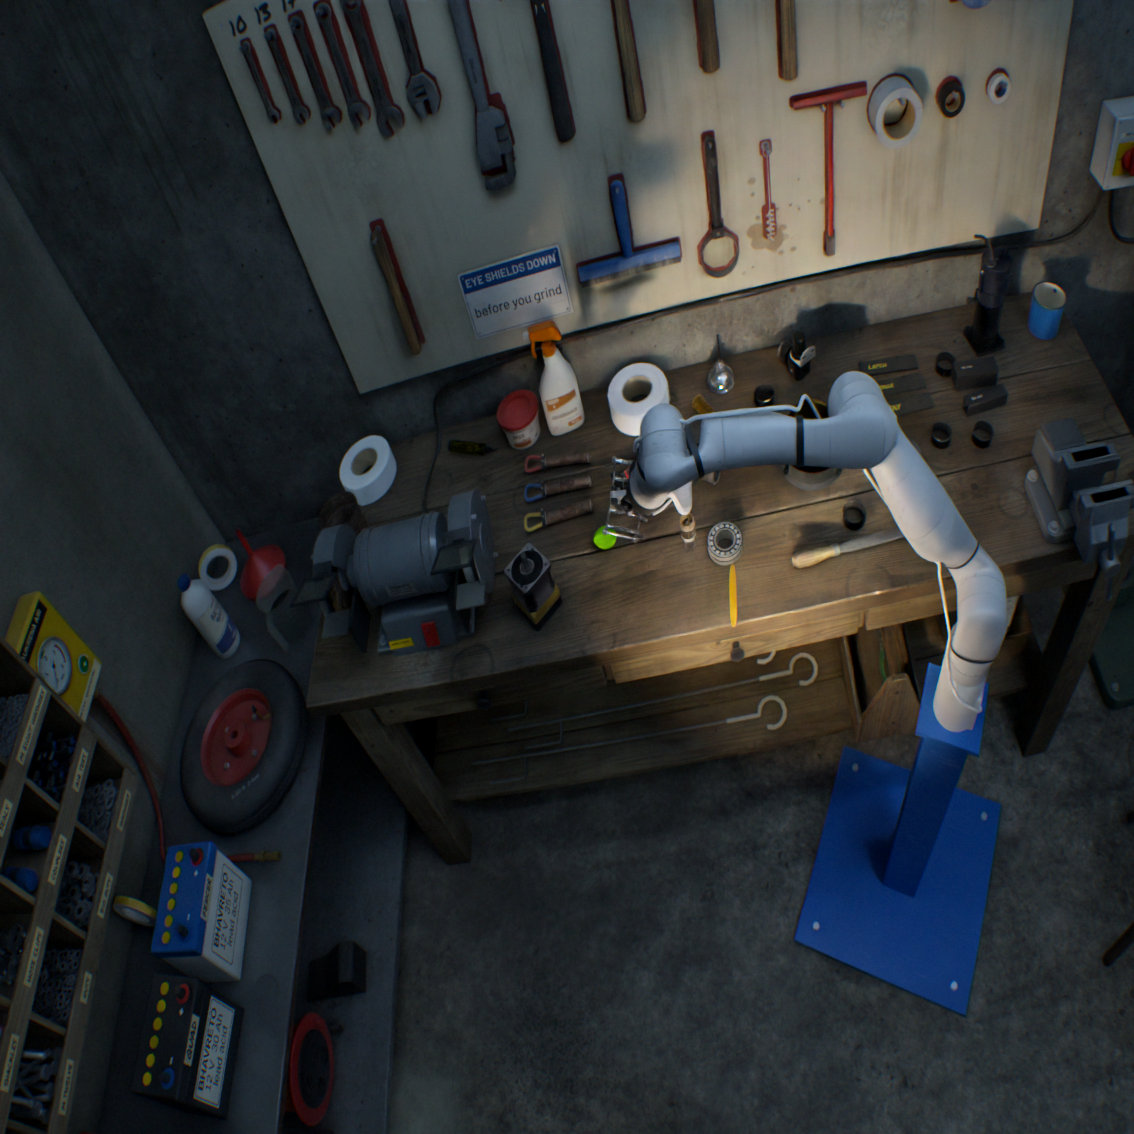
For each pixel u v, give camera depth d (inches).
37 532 63.94
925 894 78.94
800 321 75.11
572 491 74.28
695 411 75.16
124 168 63.01
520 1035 84.43
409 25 55.69
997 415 64.98
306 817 70.72
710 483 70.21
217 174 64.18
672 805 93.55
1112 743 80.21
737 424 44.12
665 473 44.87
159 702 78.77
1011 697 87.08
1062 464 54.35
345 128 61.44
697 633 63.04
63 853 53.72
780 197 65.65
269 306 73.50
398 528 65.46
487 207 66.65
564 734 93.48
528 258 69.86
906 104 59.31
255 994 62.90
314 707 70.08
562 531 72.15
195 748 74.04
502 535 73.92
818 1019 76.53
